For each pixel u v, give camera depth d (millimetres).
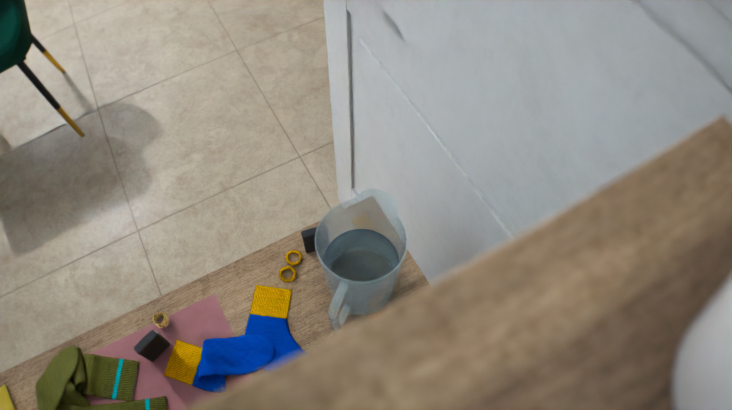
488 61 583
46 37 2140
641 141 418
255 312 751
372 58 903
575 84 466
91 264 1603
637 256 164
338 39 1012
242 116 1877
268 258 795
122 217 1684
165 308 757
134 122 1878
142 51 2061
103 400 690
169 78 1982
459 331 154
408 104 852
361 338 154
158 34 2107
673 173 180
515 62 537
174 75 1987
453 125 736
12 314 1519
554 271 163
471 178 773
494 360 150
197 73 1987
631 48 383
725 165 181
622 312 155
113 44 2091
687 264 162
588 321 154
